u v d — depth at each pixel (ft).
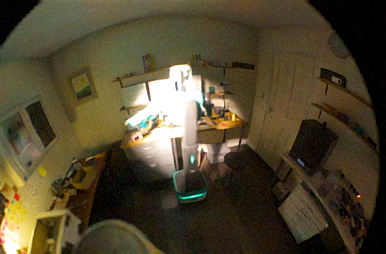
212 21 3.381
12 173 1.538
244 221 4.489
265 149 6.660
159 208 5.605
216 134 7.660
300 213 2.938
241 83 5.682
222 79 5.463
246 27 3.471
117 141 6.653
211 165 7.333
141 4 1.968
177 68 2.873
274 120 5.349
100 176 4.586
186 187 5.123
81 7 1.063
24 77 1.741
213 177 6.623
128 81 4.829
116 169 6.500
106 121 5.782
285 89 3.937
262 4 1.273
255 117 6.876
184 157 4.073
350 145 1.361
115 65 4.199
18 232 1.328
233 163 4.682
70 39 2.483
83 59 3.534
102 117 5.592
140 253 1.754
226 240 4.059
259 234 3.878
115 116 5.746
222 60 4.786
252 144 7.900
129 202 5.994
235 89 5.895
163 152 5.410
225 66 4.577
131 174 6.833
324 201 1.848
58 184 3.525
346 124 1.240
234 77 5.430
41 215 2.081
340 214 1.273
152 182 6.747
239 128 7.670
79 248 1.737
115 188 5.823
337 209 1.410
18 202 1.695
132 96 4.831
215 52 4.494
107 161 5.556
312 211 2.358
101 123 5.773
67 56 3.118
